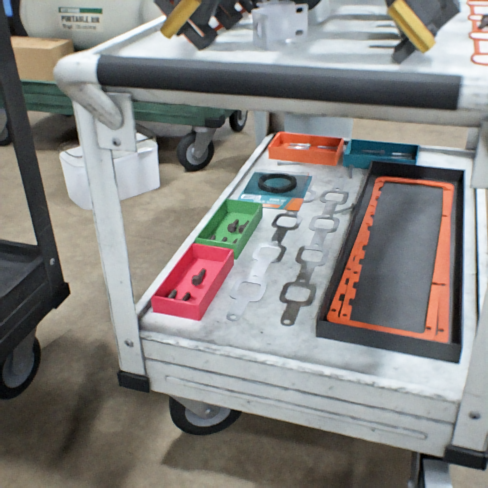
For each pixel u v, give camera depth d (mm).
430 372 756
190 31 688
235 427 1010
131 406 1058
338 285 919
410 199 1156
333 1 954
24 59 1931
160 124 2302
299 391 778
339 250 1011
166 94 621
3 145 2150
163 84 498
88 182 708
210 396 836
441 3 679
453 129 2160
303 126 1556
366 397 744
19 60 1939
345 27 785
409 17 559
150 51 705
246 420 1023
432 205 1132
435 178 1229
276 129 1460
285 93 469
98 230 741
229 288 926
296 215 1119
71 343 1210
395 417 745
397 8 557
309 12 782
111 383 1109
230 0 778
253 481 918
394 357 782
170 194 1779
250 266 977
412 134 2131
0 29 823
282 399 793
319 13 786
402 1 558
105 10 1963
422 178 1234
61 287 1051
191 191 1792
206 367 809
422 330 822
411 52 609
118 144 662
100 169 693
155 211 1689
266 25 674
